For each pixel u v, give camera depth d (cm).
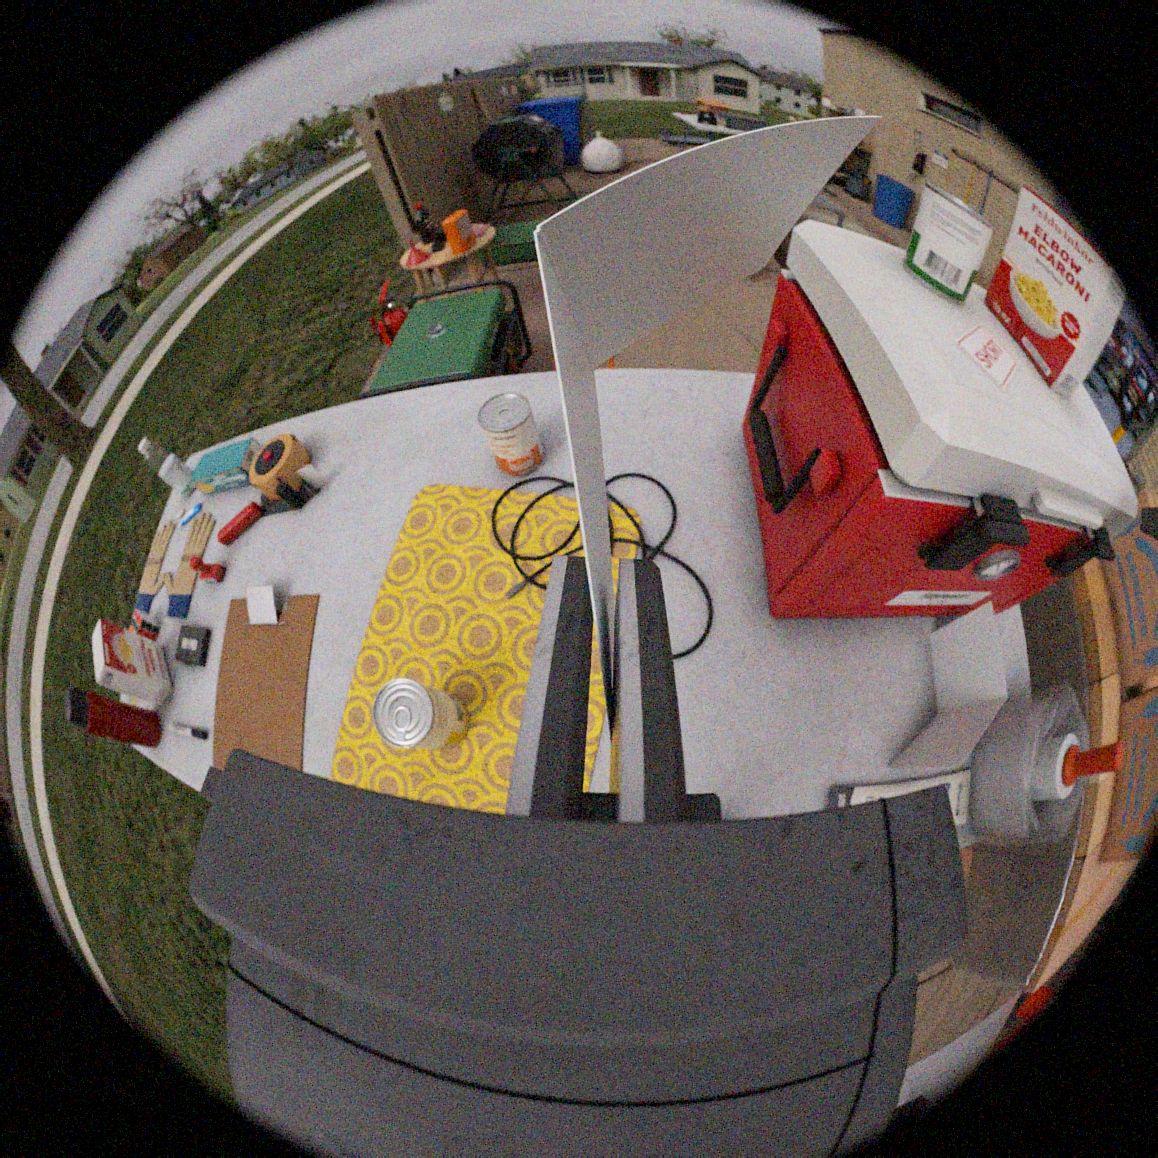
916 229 16.4
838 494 28.6
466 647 50.0
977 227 10.6
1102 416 137.8
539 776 5.2
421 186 151.5
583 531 7.1
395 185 135.3
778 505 37.6
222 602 57.6
